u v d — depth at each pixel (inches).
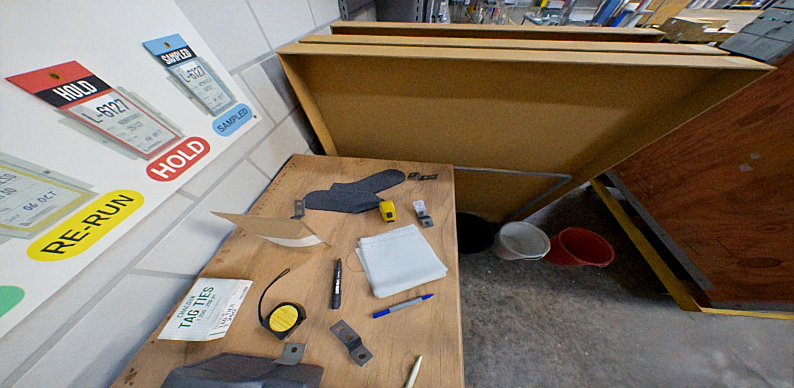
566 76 24.27
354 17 49.12
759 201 34.03
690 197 42.37
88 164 11.81
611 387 37.65
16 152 9.63
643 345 41.84
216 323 15.04
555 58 20.35
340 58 25.06
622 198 68.40
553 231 59.80
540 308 46.32
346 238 21.55
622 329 43.67
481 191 50.90
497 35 33.22
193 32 16.05
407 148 39.01
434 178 25.94
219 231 21.44
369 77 26.90
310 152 37.56
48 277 11.00
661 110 26.89
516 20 294.13
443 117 31.54
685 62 19.60
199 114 17.32
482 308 46.29
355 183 26.65
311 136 37.15
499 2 236.56
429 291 18.05
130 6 12.57
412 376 14.04
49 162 10.54
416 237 21.28
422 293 17.94
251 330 16.09
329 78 27.61
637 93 25.21
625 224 53.30
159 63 14.29
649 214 49.09
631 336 42.85
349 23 32.47
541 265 52.99
